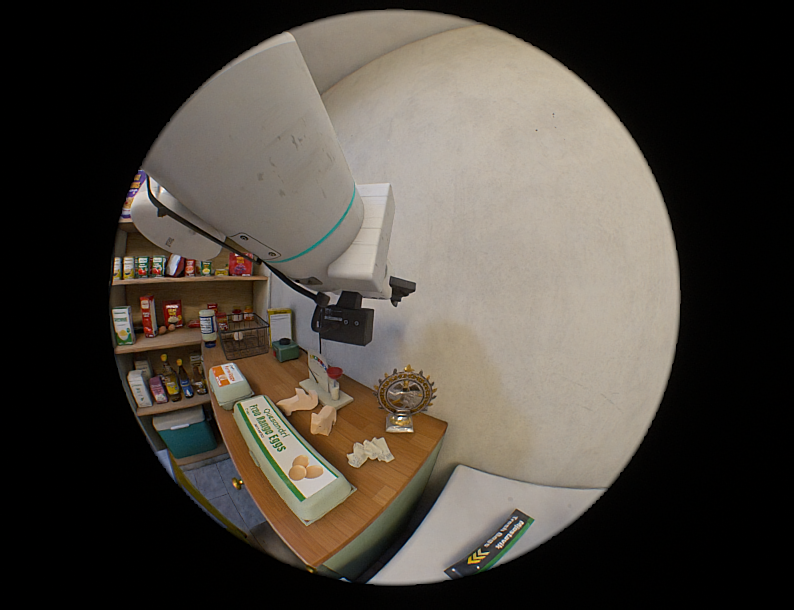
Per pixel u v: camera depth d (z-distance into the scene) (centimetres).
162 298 62.3
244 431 23.5
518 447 32.3
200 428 61.0
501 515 17.9
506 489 24.2
